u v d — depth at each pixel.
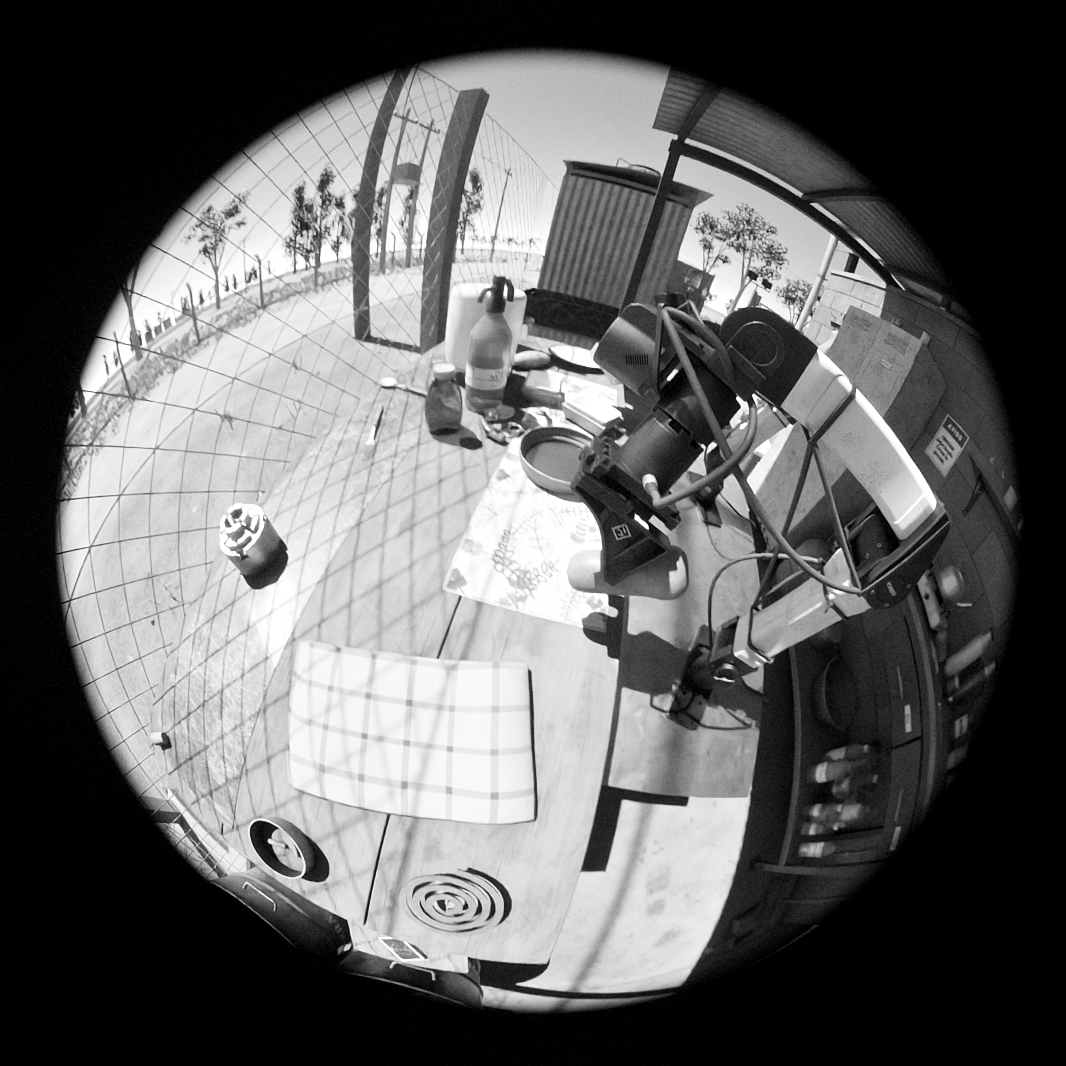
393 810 0.202
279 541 0.367
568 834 0.222
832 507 0.159
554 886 0.171
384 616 0.352
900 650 0.446
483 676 0.304
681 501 0.746
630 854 0.612
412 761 0.245
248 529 0.306
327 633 0.316
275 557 0.351
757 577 0.635
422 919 0.105
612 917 0.399
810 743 0.733
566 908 0.146
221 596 0.284
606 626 0.404
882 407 0.711
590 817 0.239
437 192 0.577
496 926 0.117
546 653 0.367
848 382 0.116
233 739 0.176
